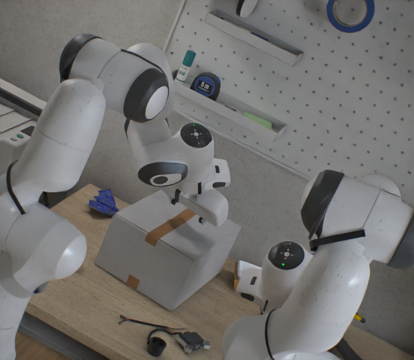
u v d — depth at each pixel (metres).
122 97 1.779
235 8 2.511
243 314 2.449
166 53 2.602
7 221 1.794
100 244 2.481
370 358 2.503
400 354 2.586
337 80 2.478
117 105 1.795
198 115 2.620
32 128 2.512
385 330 2.644
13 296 1.843
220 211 2.300
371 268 2.610
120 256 2.347
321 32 2.459
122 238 2.335
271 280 1.964
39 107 2.665
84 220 2.561
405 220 1.580
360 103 2.476
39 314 2.131
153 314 2.285
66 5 2.683
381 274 2.606
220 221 2.324
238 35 2.450
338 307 1.586
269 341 1.700
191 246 2.330
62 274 1.797
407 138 2.462
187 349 2.183
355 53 2.446
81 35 1.838
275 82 2.530
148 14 2.616
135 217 2.354
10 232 1.792
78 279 2.293
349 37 2.441
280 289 1.973
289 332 1.661
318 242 1.601
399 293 2.604
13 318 1.879
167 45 2.593
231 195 2.680
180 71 2.538
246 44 2.527
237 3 2.506
